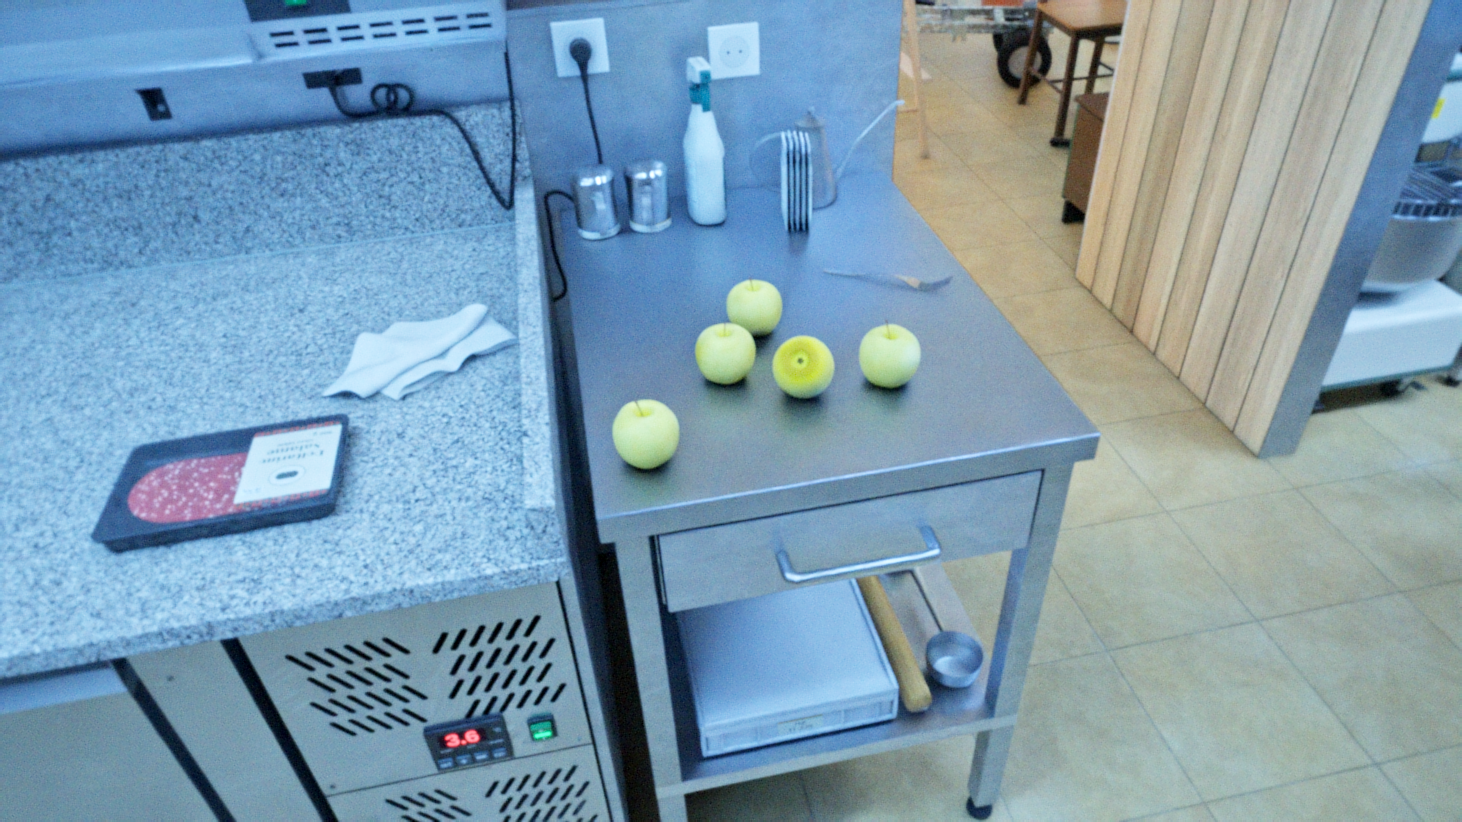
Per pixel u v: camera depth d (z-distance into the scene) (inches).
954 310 52.80
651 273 57.65
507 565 38.56
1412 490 88.01
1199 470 91.43
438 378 49.55
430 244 62.02
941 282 54.53
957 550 46.55
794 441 44.16
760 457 43.34
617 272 57.92
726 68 61.93
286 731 44.76
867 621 59.38
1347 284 81.07
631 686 74.15
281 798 45.88
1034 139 158.84
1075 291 119.01
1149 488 89.70
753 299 49.72
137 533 39.43
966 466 43.12
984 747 59.54
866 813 64.98
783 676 56.51
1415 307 91.29
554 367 53.29
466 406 47.46
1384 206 76.84
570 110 61.87
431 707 44.16
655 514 41.05
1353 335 89.74
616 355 50.59
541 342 46.45
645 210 59.50
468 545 39.57
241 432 44.71
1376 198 76.19
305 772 46.34
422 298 56.36
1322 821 63.20
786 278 56.46
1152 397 100.94
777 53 62.38
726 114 64.11
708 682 56.39
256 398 48.78
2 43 43.90
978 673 58.05
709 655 57.98
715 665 57.36
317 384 49.57
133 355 52.61
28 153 56.41
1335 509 86.45
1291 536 84.00
